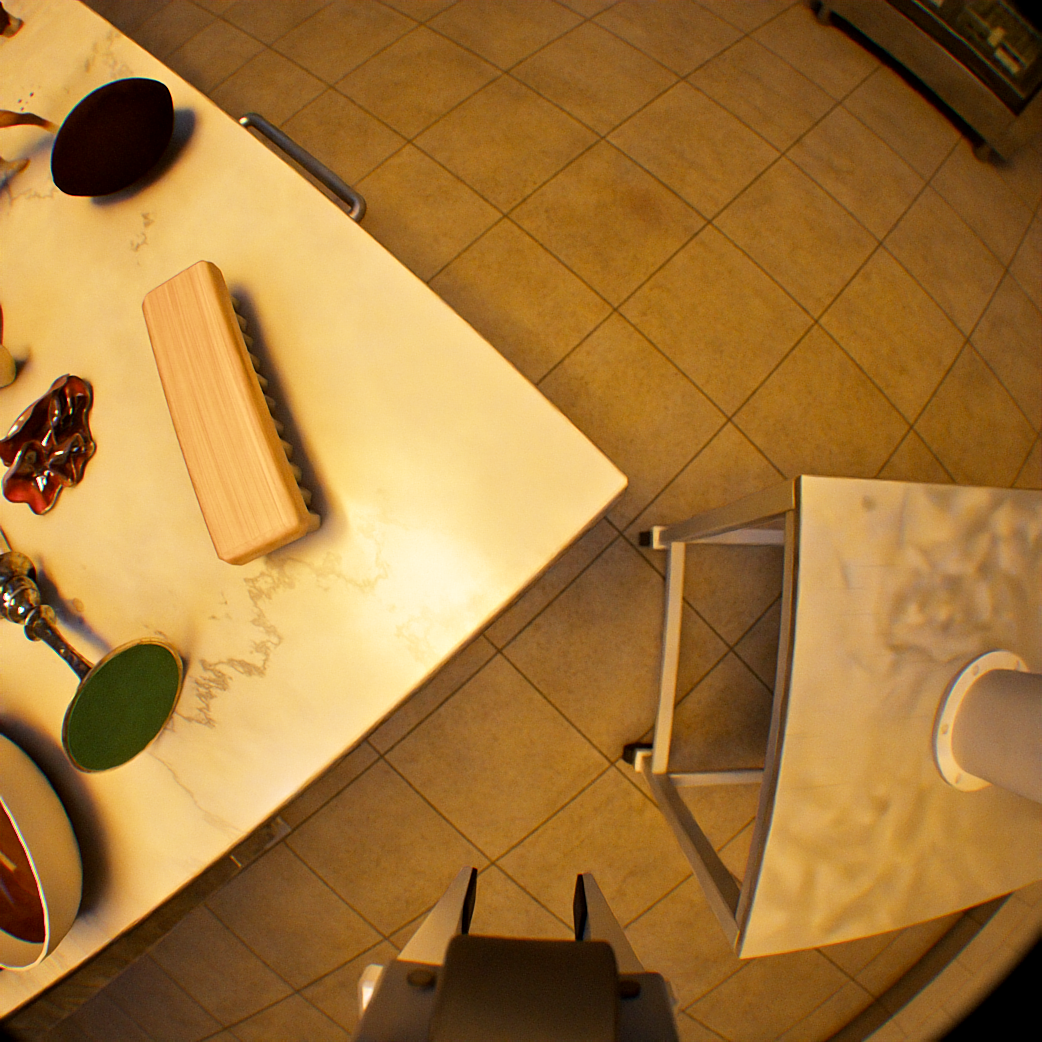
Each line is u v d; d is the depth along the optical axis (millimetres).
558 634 1152
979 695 382
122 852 281
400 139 1324
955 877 383
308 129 1355
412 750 1146
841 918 394
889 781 410
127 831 282
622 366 1208
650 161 1263
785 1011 970
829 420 1155
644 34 1319
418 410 298
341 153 1334
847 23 1286
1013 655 401
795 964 992
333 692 284
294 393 305
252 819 278
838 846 407
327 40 1399
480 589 284
